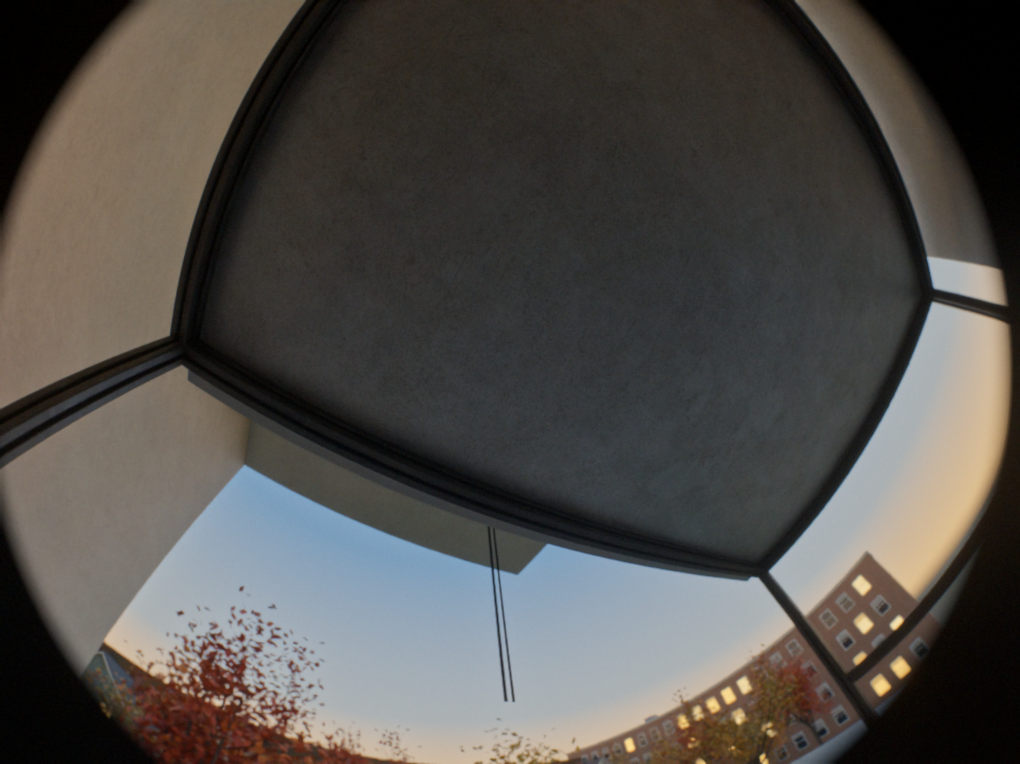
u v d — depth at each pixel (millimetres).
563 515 596
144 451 1002
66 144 244
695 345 514
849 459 695
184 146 627
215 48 480
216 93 609
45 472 422
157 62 347
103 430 708
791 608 635
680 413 559
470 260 441
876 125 323
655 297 479
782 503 724
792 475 684
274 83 287
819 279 490
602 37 330
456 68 342
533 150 394
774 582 743
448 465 550
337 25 292
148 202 608
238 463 2268
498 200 415
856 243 465
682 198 427
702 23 311
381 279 438
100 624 621
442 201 409
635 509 633
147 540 1095
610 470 587
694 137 392
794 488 709
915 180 378
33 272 293
